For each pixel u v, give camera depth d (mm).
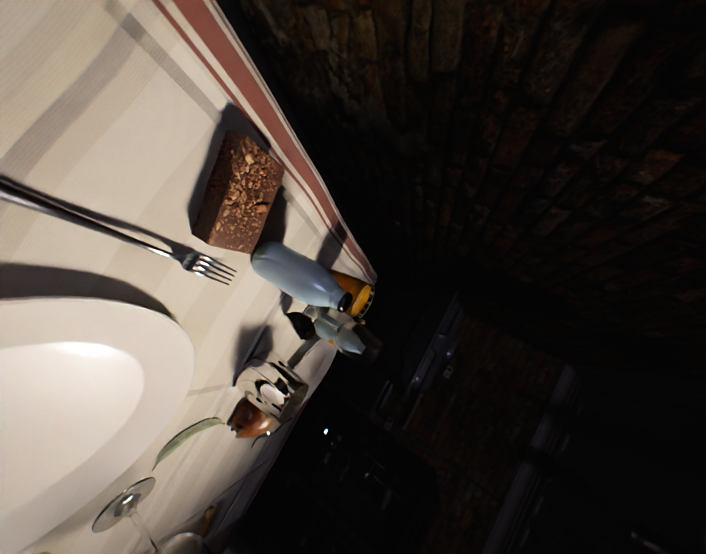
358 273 697
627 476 1689
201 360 329
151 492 361
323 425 2567
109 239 189
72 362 198
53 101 140
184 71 182
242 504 739
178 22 166
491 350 2963
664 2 393
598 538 1650
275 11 720
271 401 382
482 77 623
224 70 201
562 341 2149
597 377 2315
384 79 767
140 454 283
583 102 550
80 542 292
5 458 188
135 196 191
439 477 2759
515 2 474
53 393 196
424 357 1436
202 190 232
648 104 508
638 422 1778
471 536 2549
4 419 178
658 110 504
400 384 1418
